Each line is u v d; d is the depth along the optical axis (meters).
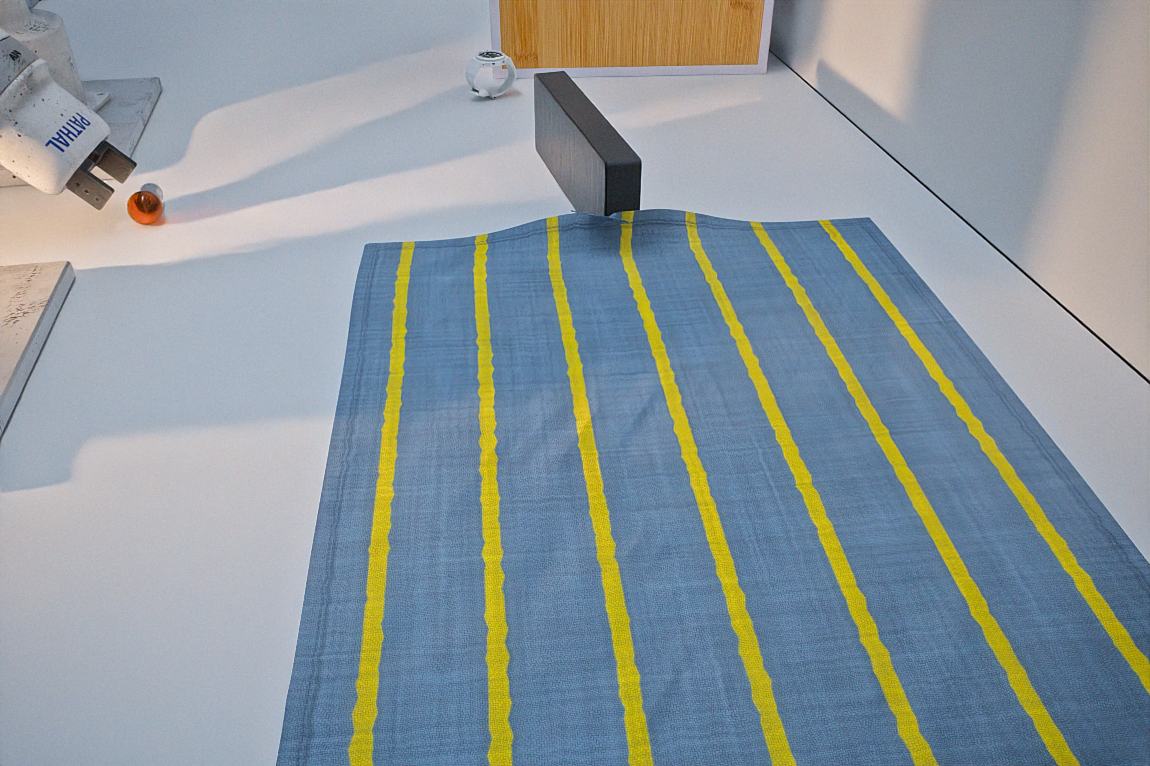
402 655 0.380
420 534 0.434
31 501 0.455
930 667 0.375
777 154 0.785
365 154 0.788
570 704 0.362
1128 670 0.373
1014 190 0.628
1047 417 0.503
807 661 0.377
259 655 0.382
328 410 0.511
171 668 0.377
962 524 0.438
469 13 1.123
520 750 0.346
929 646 0.383
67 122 0.639
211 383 0.531
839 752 0.345
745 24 0.918
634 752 0.345
